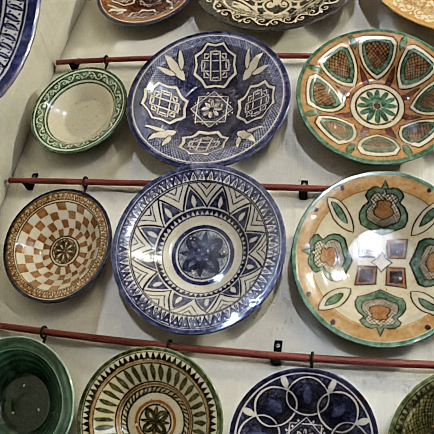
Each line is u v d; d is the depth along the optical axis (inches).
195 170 36.90
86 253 38.17
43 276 37.60
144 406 32.11
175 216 37.36
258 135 39.10
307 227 34.64
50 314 37.29
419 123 38.71
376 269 34.45
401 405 28.65
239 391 32.93
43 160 44.25
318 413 30.37
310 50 45.93
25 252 38.13
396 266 34.30
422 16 42.04
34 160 44.40
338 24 47.08
